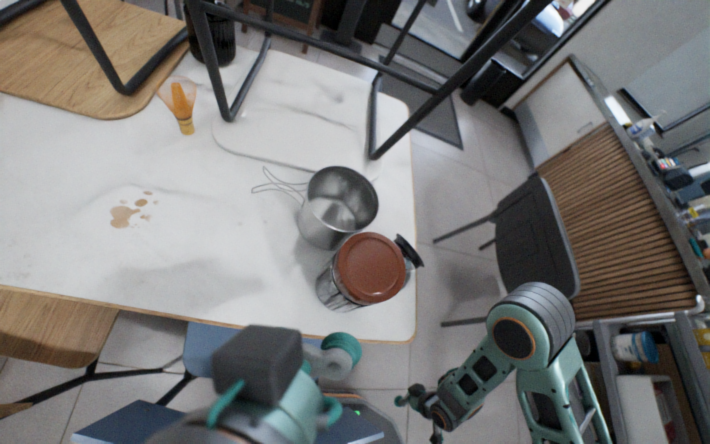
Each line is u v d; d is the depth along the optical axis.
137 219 0.364
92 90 0.397
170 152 0.427
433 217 1.634
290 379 0.106
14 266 0.275
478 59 0.287
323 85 0.633
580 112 1.907
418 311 1.335
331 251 0.477
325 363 0.165
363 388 1.078
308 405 0.111
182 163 0.428
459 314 1.426
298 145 0.526
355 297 0.312
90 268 0.314
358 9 1.787
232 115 0.467
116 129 0.401
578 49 1.984
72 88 0.383
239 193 0.451
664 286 1.217
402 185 0.608
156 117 0.440
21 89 0.346
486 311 1.511
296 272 0.437
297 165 0.507
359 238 0.338
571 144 1.935
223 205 0.431
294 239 0.459
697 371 0.743
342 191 0.491
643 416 0.890
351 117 0.620
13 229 0.289
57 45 0.400
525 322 0.269
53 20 0.415
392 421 0.832
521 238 0.888
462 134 2.191
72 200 0.334
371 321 0.453
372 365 1.135
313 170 0.518
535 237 0.828
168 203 0.394
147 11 0.519
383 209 0.558
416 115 0.406
